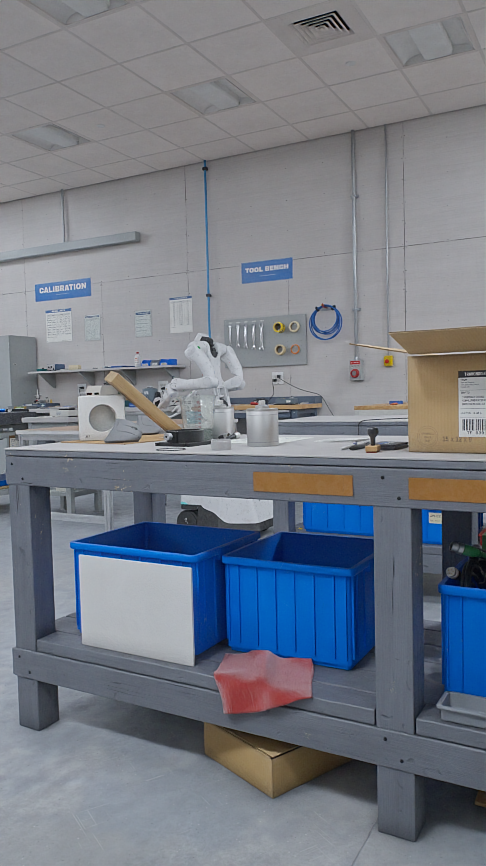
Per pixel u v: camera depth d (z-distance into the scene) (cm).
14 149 723.9
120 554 210.8
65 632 225.2
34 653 218.6
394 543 159.7
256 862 156.4
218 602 209.8
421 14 482.7
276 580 195.8
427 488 154.9
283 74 568.6
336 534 366.2
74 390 882.9
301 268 732.3
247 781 188.4
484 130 641.7
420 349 163.3
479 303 652.9
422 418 167.5
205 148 735.8
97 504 635.7
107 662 204.7
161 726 221.6
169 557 201.5
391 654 161.7
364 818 171.4
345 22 493.4
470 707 162.6
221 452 182.9
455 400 163.2
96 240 840.1
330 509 367.8
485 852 157.7
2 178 818.2
